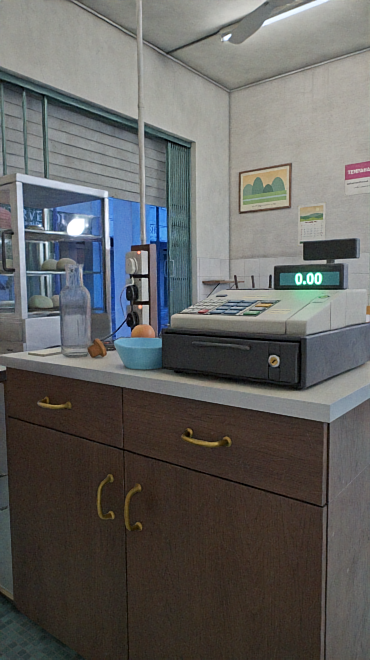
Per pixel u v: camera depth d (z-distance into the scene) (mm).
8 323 1606
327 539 861
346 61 4584
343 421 895
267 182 5190
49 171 3875
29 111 3661
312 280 1131
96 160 4234
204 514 1007
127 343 1247
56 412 1299
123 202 6360
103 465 1195
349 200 4671
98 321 1817
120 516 1171
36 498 1391
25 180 1540
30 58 3393
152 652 1139
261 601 935
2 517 1565
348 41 4317
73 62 3689
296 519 874
